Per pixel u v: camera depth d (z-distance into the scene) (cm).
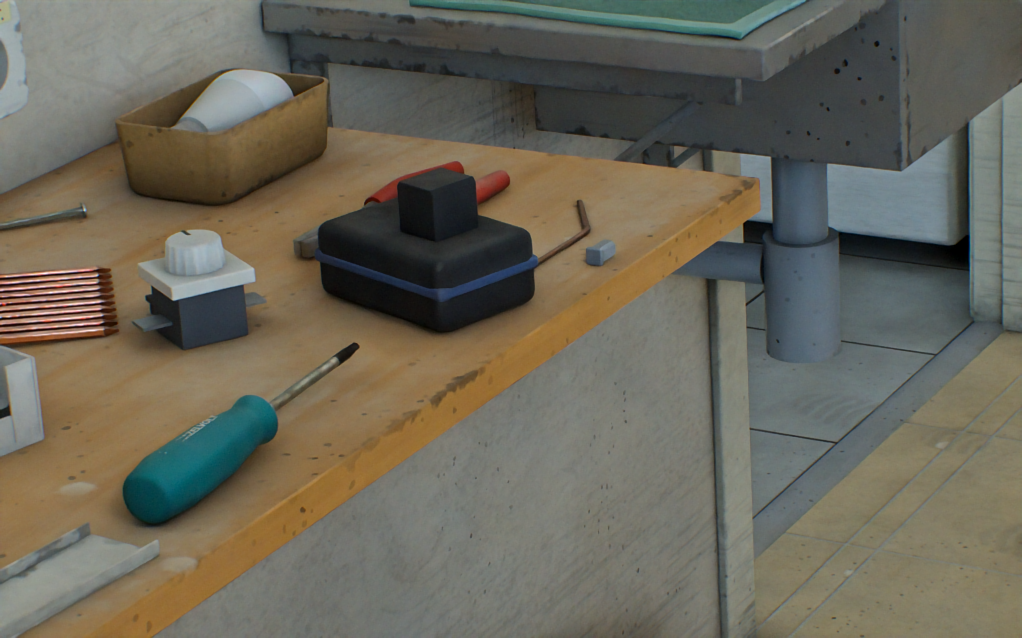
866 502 326.5
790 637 297.3
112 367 156.7
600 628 268.2
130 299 166.5
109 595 130.5
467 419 242.1
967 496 326.5
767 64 190.0
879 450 339.7
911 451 338.9
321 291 165.9
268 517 138.0
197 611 211.7
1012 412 347.9
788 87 218.1
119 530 137.0
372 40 204.5
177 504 136.4
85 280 168.4
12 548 135.8
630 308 265.1
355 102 221.1
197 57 203.0
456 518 242.6
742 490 288.8
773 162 236.5
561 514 258.7
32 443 147.3
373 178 184.9
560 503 258.2
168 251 158.5
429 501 238.4
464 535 244.1
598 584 266.7
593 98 227.0
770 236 239.6
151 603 130.7
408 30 202.7
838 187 396.4
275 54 211.1
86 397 152.9
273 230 176.5
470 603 246.5
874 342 371.6
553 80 201.6
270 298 165.4
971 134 368.7
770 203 402.6
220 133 178.9
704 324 278.9
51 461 145.2
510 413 248.3
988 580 306.6
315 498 141.4
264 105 185.3
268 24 208.6
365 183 184.0
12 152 187.1
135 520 137.9
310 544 223.7
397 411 148.7
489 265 158.8
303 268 169.8
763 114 219.9
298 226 176.9
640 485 271.5
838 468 334.6
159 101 186.4
